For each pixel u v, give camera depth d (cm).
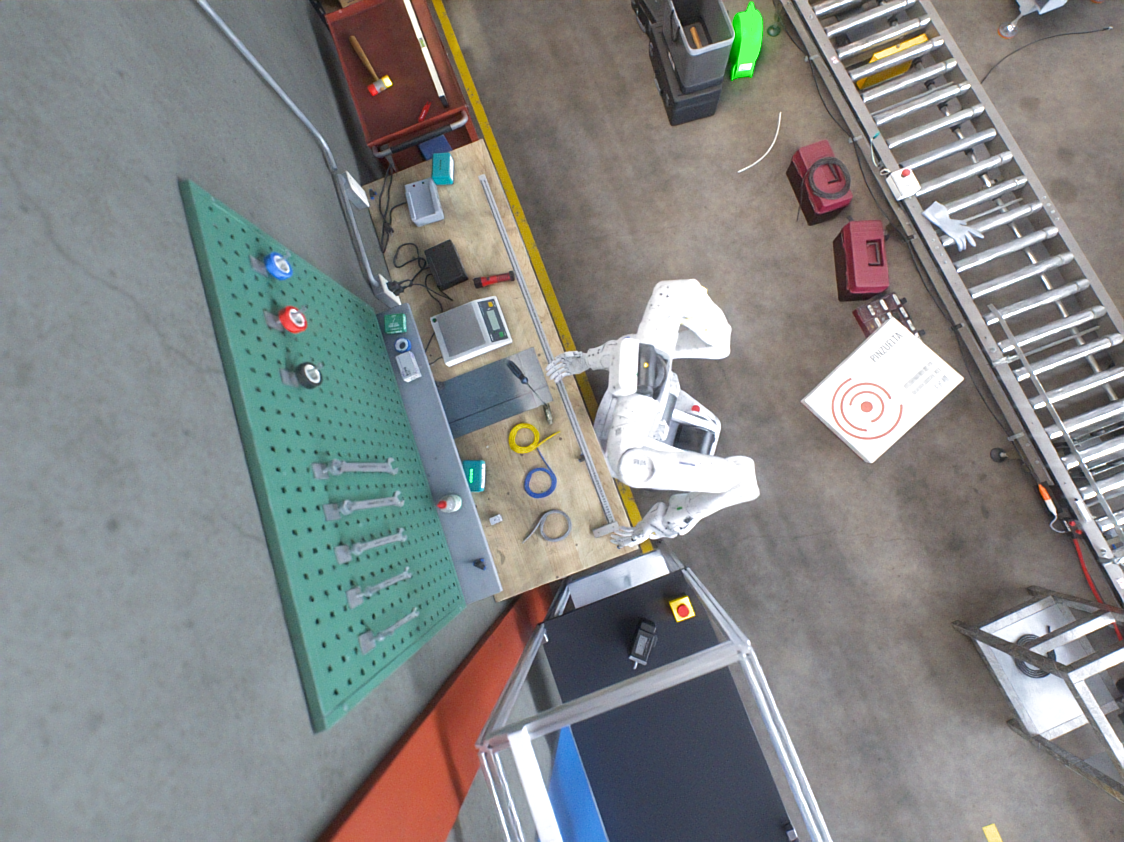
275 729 63.1
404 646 96.1
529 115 287.9
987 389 244.1
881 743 223.7
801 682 230.1
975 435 241.2
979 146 263.8
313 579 77.6
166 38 98.0
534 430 171.9
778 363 254.1
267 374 89.3
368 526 99.7
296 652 70.6
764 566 239.3
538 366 175.6
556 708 93.7
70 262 59.5
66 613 45.8
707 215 269.7
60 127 65.4
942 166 263.7
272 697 64.5
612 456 109.2
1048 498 210.2
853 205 264.2
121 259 67.1
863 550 237.0
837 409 237.2
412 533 118.1
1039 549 231.1
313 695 69.5
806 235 263.6
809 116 274.1
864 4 282.3
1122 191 254.2
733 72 276.9
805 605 235.2
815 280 259.4
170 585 56.6
